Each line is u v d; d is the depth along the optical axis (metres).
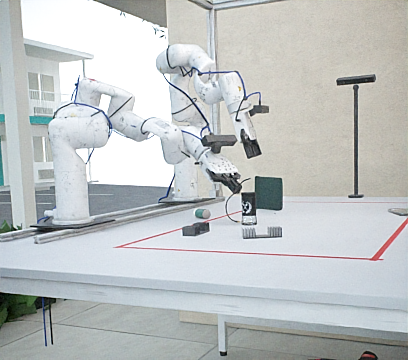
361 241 1.307
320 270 1.009
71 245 1.382
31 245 1.402
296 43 2.924
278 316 0.907
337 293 0.851
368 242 1.290
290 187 3.036
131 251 1.269
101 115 1.640
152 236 1.489
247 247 1.274
